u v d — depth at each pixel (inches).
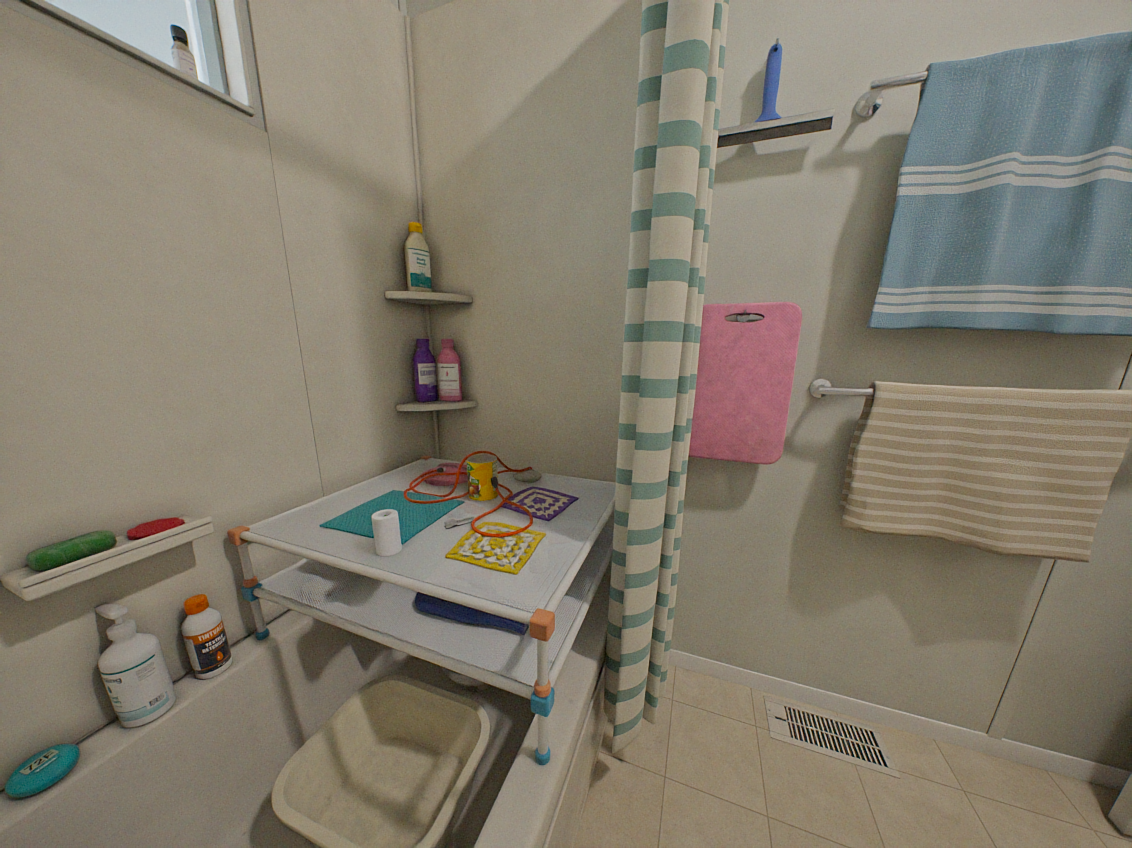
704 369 37.96
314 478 37.54
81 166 21.66
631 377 26.64
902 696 39.98
